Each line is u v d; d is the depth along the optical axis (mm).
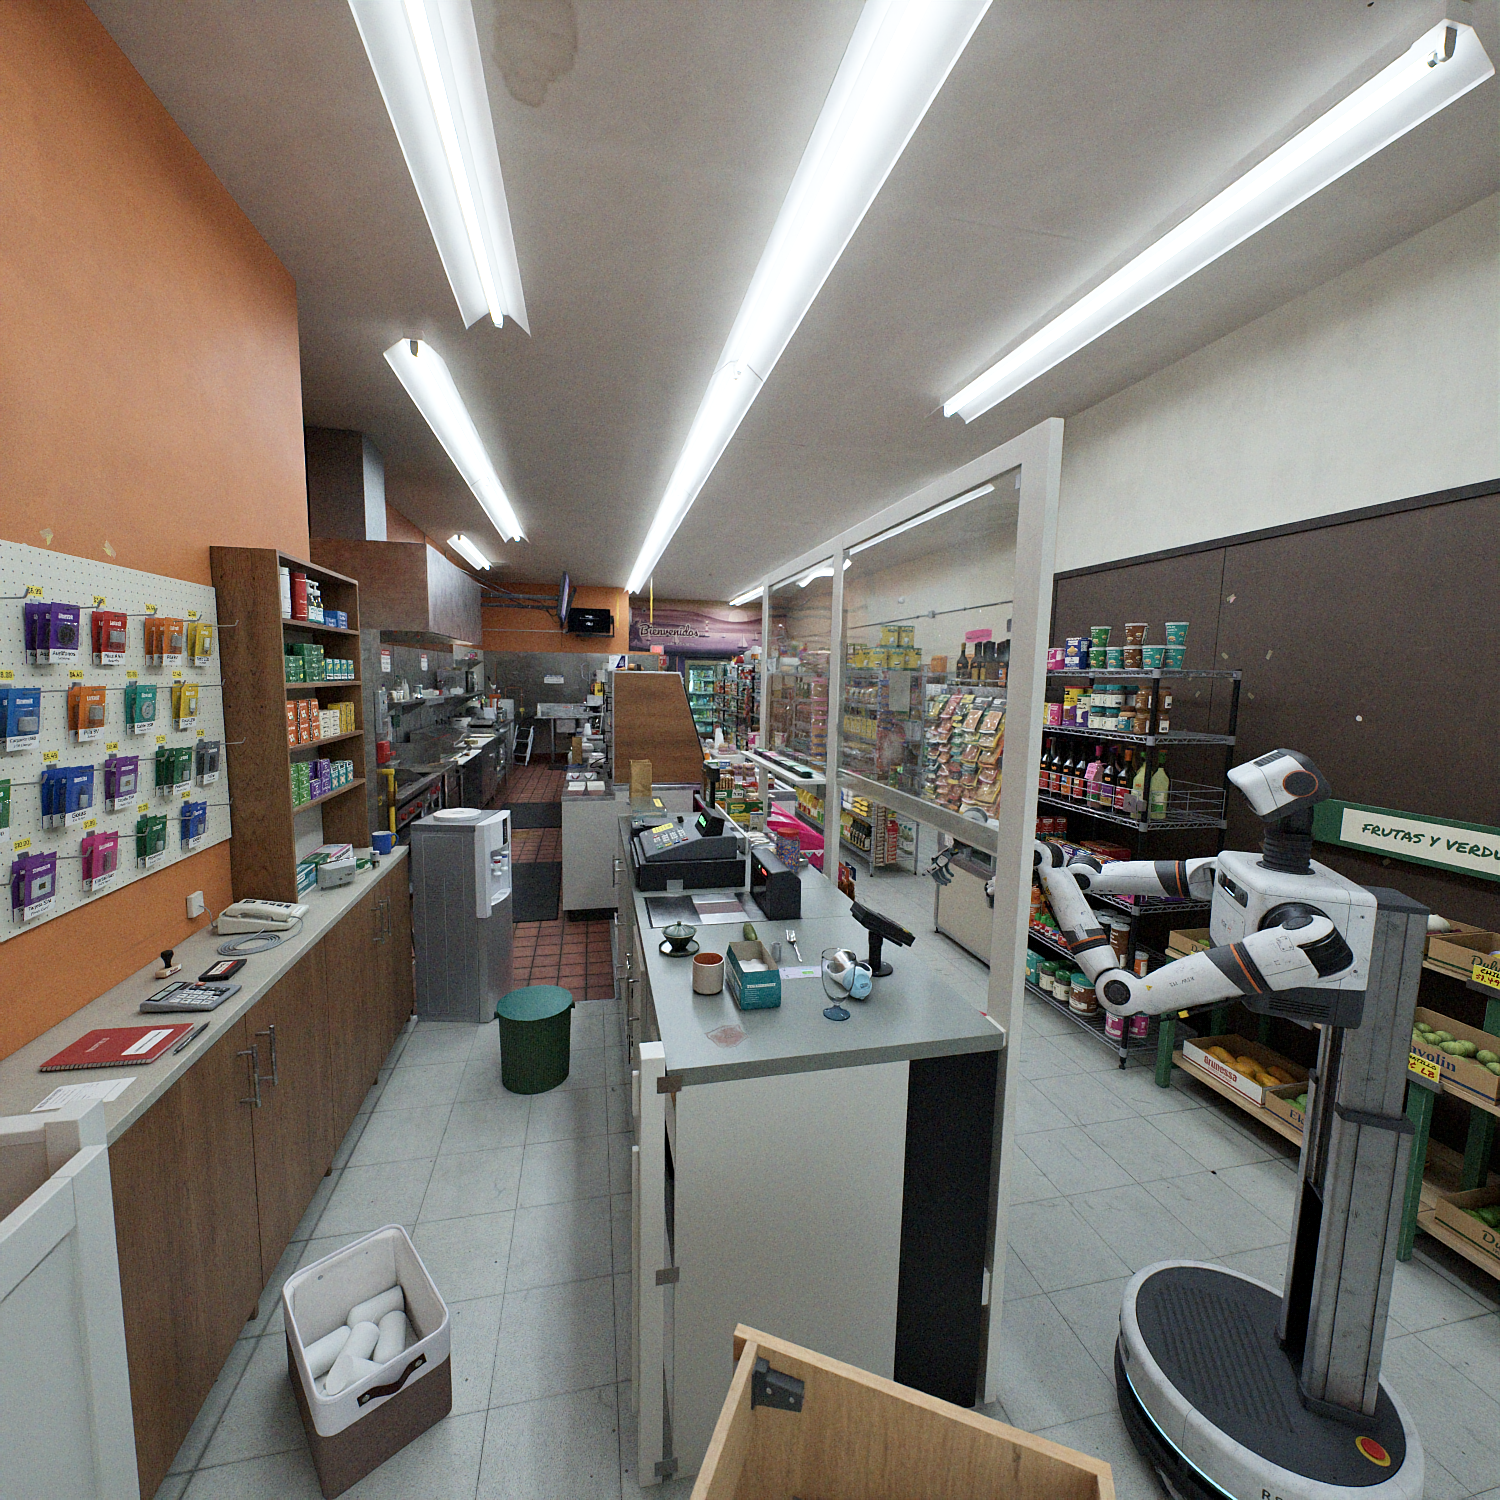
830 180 2106
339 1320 1748
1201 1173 2393
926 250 2613
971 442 4718
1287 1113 2444
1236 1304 1609
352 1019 2474
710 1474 752
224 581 2250
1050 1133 2590
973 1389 1605
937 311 3045
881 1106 1460
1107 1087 2891
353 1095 2480
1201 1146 2533
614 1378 1660
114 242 1793
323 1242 2037
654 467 5426
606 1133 2543
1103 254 2617
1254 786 1313
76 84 1663
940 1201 1522
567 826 4608
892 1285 1520
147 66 1873
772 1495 916
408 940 3235
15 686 1460
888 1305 1524
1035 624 1415
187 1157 1463
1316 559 2814
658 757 4693
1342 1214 1328
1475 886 2313
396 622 4184
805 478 5650
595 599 13022
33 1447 1004
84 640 1660
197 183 2176
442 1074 2894
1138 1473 1481
